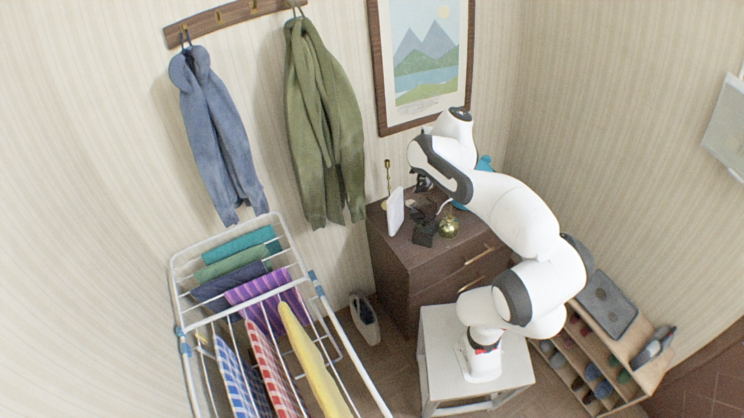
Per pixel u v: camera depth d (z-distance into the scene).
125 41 0.527
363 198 1.156
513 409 1.332
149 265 0.898
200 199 0.966
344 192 1.126
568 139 1.211
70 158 0.530
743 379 0.447
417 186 0.975
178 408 0.633
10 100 0.260
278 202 1.148
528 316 0.461
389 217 1.163
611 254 1.182
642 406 1.091
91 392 0.336
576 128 1.142
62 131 0.494
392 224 1.192
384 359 1.641
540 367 1.476
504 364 0.976
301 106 0.777
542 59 1.135
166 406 0.581
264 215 1.123
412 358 1.631
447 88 1.171
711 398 0.610
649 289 0.993
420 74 1.072
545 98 1.231
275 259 1.322
